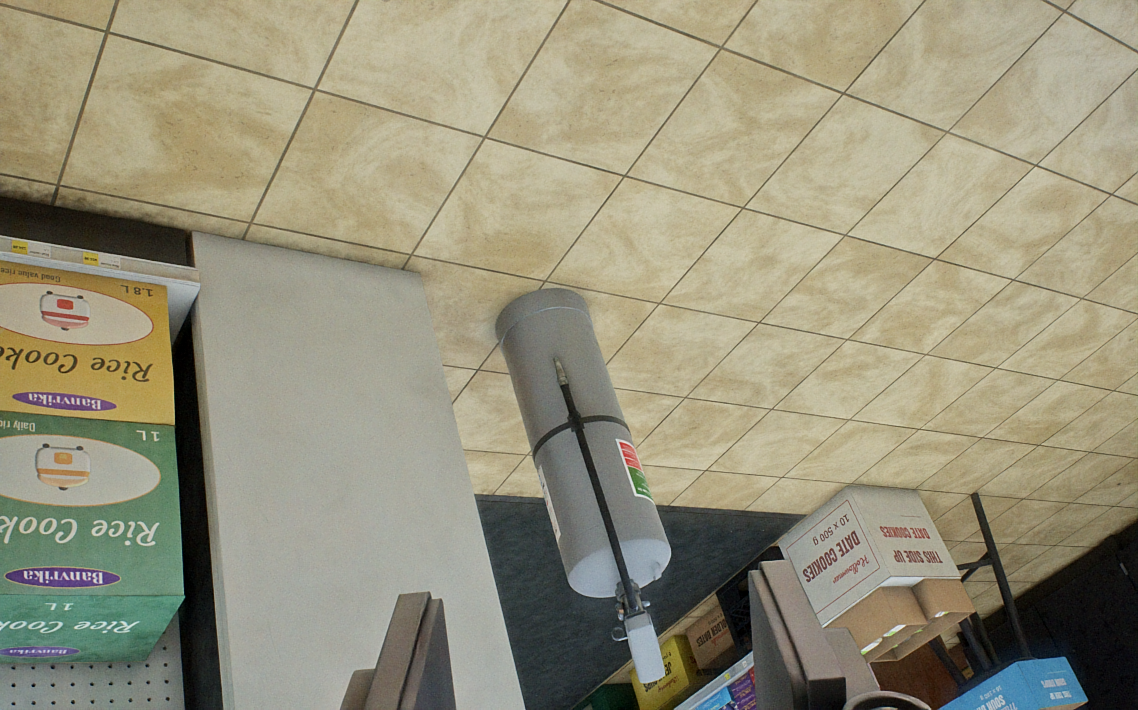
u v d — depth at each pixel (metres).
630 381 2.623
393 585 1.626
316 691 1.460
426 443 1.836
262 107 1.703
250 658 1.441
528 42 1.740
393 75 1.720
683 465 3.047
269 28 1.596
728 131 2.025
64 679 1.488
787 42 1.891
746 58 1.894
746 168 2.121
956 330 2.852
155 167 1.739
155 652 1.579
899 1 1.887
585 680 4.240
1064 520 4.275
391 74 1.718
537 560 3.268
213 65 1.620
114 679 1.524
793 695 0.151
